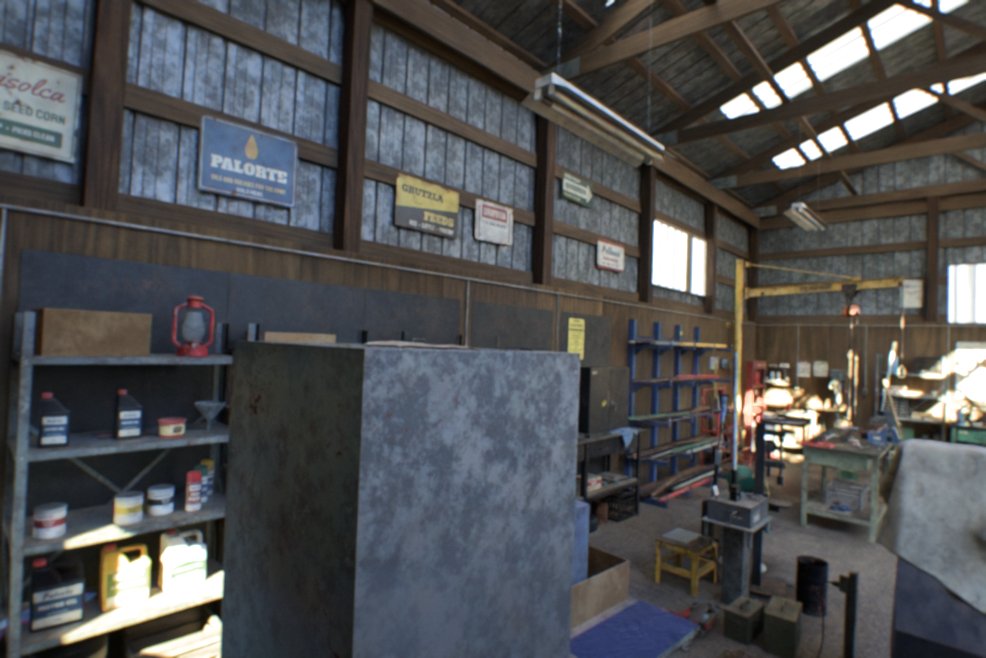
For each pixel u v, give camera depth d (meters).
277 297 3.265
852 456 5.271
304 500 1.026
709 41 5.500
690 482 6.854
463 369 1.075
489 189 4.929
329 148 3.682
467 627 1.090
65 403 2.501
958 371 8.019
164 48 2.961
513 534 1.194
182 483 2.880
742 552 3.705
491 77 4.878
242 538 1.222
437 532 1.028
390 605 0.947
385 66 4.063
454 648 1.063
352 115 3.655
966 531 2.353
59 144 2.589
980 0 5.702
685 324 7.725
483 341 4.612
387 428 0.939
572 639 1.951
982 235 8.061
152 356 2.479
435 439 1.022
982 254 8.052
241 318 3.107
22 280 2.380
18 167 2.520
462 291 4.426
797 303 9.812
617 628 2.038
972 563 2.284
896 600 2.368
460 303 4.411
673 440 7.393
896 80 5.175
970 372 7.920
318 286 3.467
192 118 3.037
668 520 5.629
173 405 2.846
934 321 8.275
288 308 3.318
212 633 2.618
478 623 1.114
